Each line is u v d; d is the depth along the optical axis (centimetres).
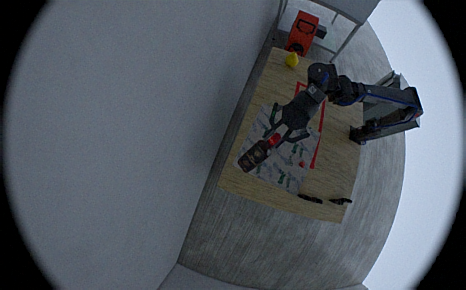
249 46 97.1
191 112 52.9
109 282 15.1
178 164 57.4
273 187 50.3
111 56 13.5
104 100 16.0
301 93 29.4
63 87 7.5
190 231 119.2
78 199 12.7
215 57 52.0
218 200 125.2
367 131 40.3
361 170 119.6
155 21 17.6
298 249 107.8
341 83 24.5
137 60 19.4
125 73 18.2
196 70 43.1
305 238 110.2
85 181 14.7
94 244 14.7
